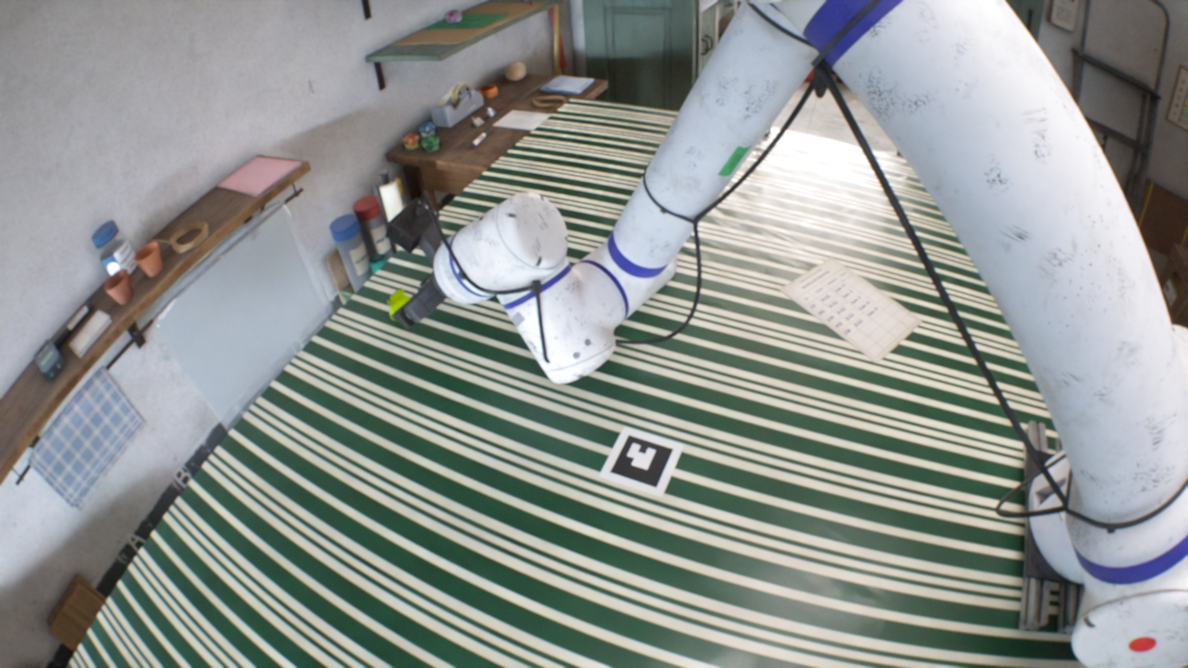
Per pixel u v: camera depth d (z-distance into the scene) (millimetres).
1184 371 315
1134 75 1362
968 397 715
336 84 1411
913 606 506
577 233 1051
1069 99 206
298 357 847
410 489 669
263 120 1219
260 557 583
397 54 1433
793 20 278
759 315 869
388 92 1617
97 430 751
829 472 655
